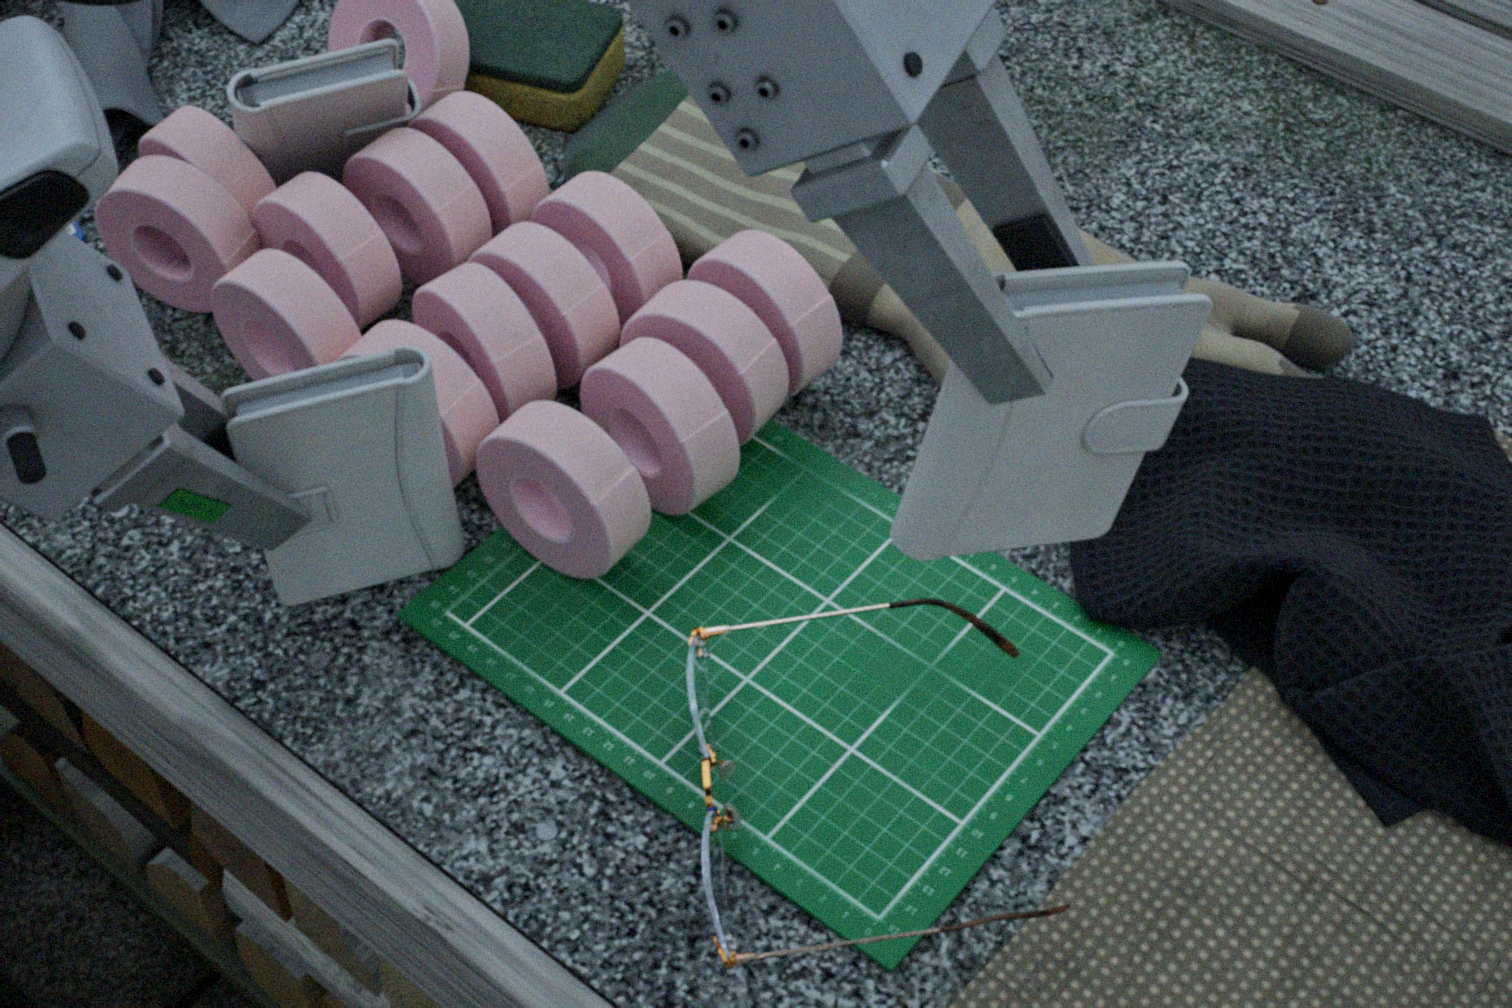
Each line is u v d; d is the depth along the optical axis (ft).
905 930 2.213
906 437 2.722
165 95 3.221
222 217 2.755
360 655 2.484
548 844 2.305
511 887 2.268
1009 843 2.303
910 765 2.362
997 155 1.856
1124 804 2.332
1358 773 2.339
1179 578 2.441
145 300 2.906
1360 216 3.016
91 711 2.650
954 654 2.474
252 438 2.292
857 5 1.592
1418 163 3.097
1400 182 3.067
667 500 2.575
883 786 2.341
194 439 2.204
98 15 3.172
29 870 4.857
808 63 1.636
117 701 2.534
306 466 2.354
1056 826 2.318
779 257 2.630
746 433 2.619
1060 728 2.401
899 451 2.705
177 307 2.887
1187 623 2.511
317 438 2.326
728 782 2.342
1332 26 3.236
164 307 2.896
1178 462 2.610
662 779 2.343
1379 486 2.546
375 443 2.364
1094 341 1.895
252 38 3.299
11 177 1.769
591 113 3.161
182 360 2.825
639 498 2.440
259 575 2.568
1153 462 2.609
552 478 2.410
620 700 2.420
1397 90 3.170
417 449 2.389
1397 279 2.924
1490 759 2.241
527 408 2.466
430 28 3.011
